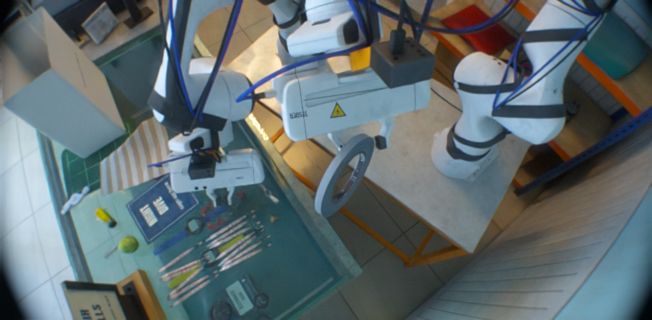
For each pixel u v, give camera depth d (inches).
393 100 15.51
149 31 39.11
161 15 13.51
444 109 40.01
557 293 26.57
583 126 52.50
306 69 14.36
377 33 13.35
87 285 19.63
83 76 28.32
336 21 11.93
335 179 14.78
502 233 63.77
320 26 12.01
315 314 58.07
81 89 26.13
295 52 12.43
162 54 18.34
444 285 59.99
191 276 26.15
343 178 69.60
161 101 18.44
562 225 41.15
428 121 39.26
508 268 42.88
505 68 23.88
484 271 50.14
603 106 53.92
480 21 62.62
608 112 53.57
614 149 51.22
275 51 44.06
